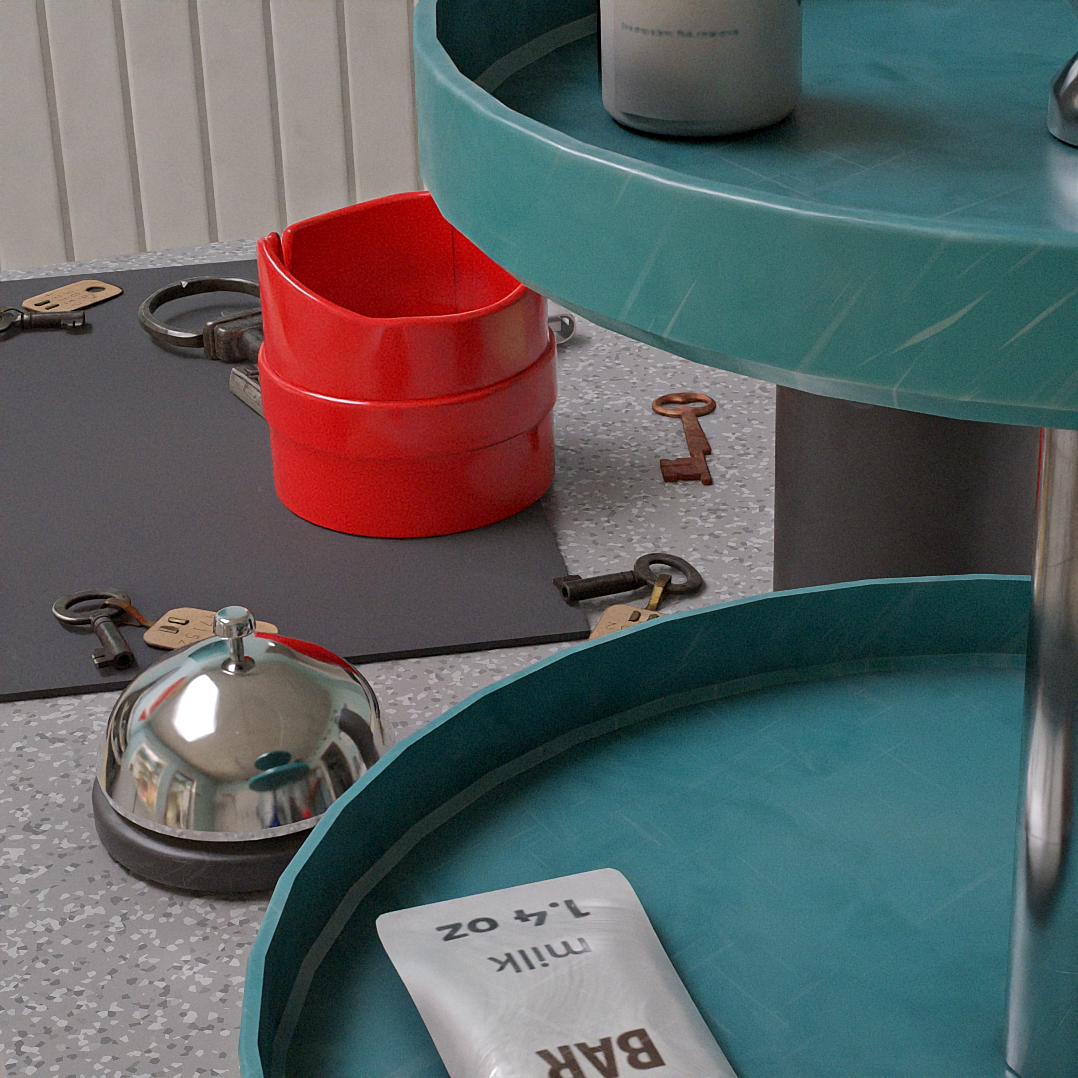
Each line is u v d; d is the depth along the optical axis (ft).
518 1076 1.281
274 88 7.252
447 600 2.626
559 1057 1.289
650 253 0.911
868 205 1.048
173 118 7.197
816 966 1.425
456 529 2.755
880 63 1.224
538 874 1.513
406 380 2.669
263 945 1.352
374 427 2.687
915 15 1.297
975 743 1.628
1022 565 2.327
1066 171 1.078
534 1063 1.286
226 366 3.191
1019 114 1.148
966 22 1.283
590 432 3.007
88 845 2.260
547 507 2.833
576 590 2.600
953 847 1.525
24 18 6.952
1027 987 1.306
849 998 1.398
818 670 1.708
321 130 7.343
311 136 7.341
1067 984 1.292
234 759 2.152
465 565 2.694
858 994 1.401
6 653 2.554
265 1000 1.334
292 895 1.402
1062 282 0.835
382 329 2.644
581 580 2.611
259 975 1.329
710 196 0.884
